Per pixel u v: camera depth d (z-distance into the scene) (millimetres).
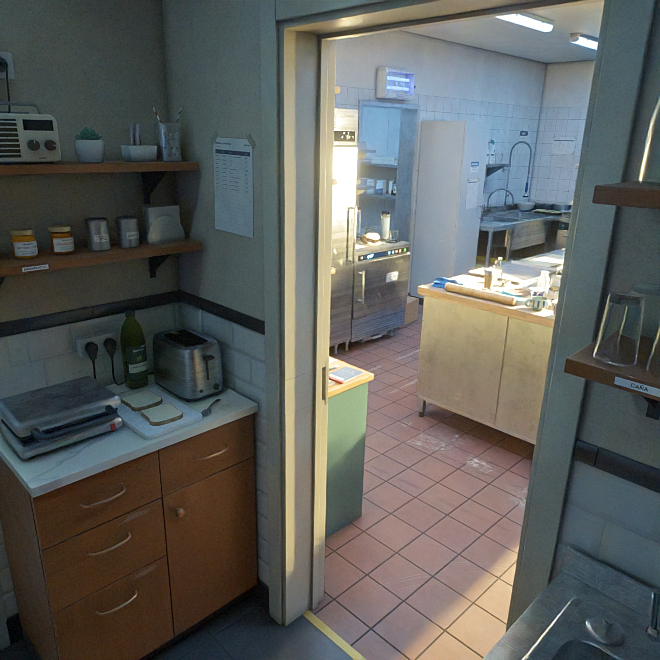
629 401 1071
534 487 1242
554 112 7448
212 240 1974
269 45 1544
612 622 1062
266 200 1693
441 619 2219
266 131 1627
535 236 6849
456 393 3559
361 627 2175
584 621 1095
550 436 1188
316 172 1717
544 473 1217
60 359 1947
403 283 5161
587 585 1188
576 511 1199
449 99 6149
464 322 3405
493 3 1184
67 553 1619
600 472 1144
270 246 1725
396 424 3727
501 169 7246
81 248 1837
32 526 1571
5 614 2027
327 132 1708
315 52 1604
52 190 1796
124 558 1761
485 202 7172
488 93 6639
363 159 7077
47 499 1537
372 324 5010
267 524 2111
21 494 1585
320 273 1817
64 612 1659
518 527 2758
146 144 1973
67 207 1841
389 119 6681
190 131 1929
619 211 1014
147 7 1863
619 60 950
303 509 2071
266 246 1740
